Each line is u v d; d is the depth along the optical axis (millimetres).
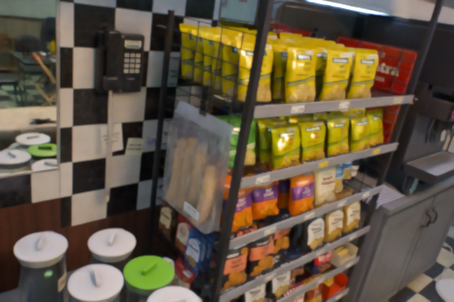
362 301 2347
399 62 1822
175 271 1555
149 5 1409
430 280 3202
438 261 3491
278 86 1345
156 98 1576
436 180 2112
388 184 2373
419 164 2356
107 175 1494
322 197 1682
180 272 1533
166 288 1132
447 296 2992
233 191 1234
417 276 2984
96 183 1544
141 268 1192
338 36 2053
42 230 1472
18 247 1196
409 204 2201
